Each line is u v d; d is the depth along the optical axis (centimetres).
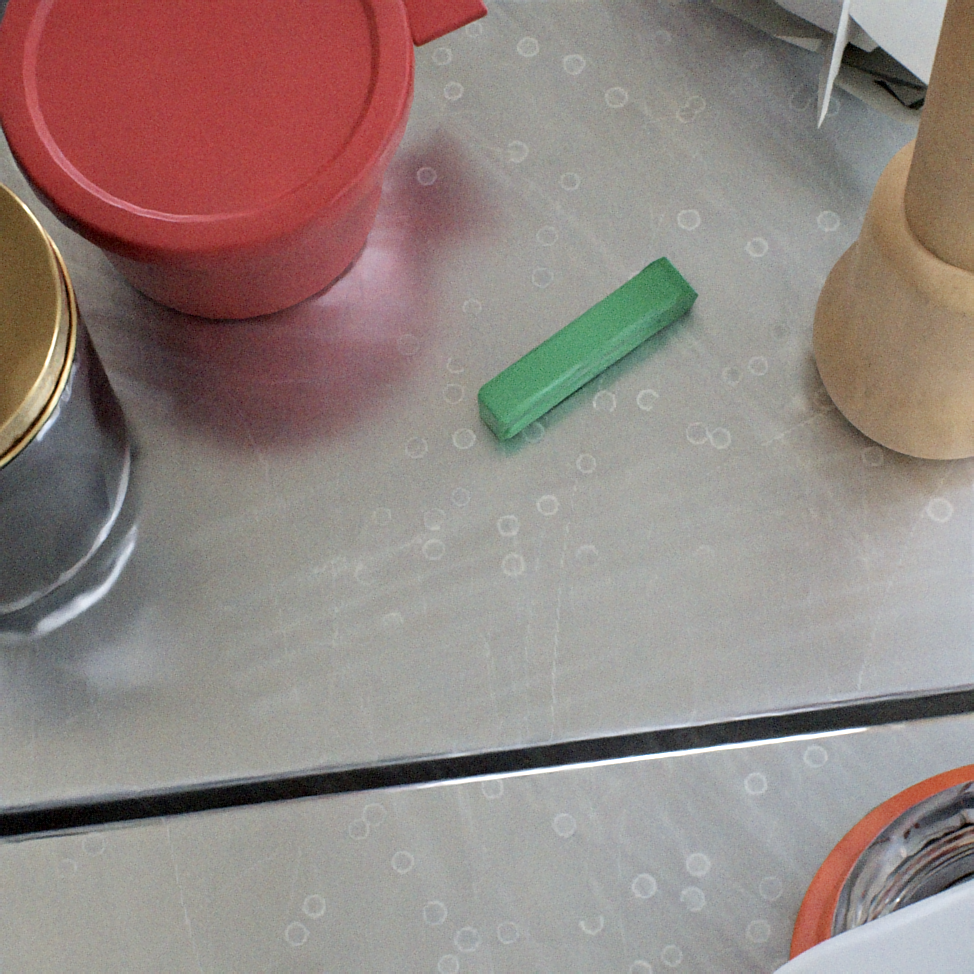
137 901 59.4
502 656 61.0
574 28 66.3
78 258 64.6
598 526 62.0
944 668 60.6
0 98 59.2
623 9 66.4
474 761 60.9
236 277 60.7
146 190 58.5
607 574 61.6
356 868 59.5
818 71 65.7
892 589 61.2
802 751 60.0
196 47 59.7
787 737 60.2
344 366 63.5
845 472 62.2
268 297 62.6
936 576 61.3
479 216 64.7
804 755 60.0
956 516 61.8
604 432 62.7
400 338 63.7
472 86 65.8
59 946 59.1
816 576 61.4
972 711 60.4
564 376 61.9
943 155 51.6
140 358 63.7
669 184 64.8
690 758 60.1
